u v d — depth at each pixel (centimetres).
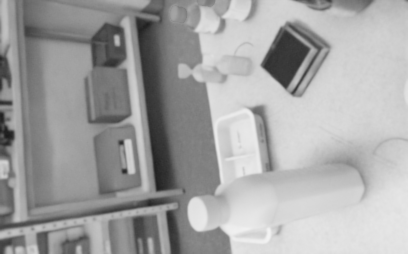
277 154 53.5
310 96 48.8
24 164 167.5
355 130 43.6
